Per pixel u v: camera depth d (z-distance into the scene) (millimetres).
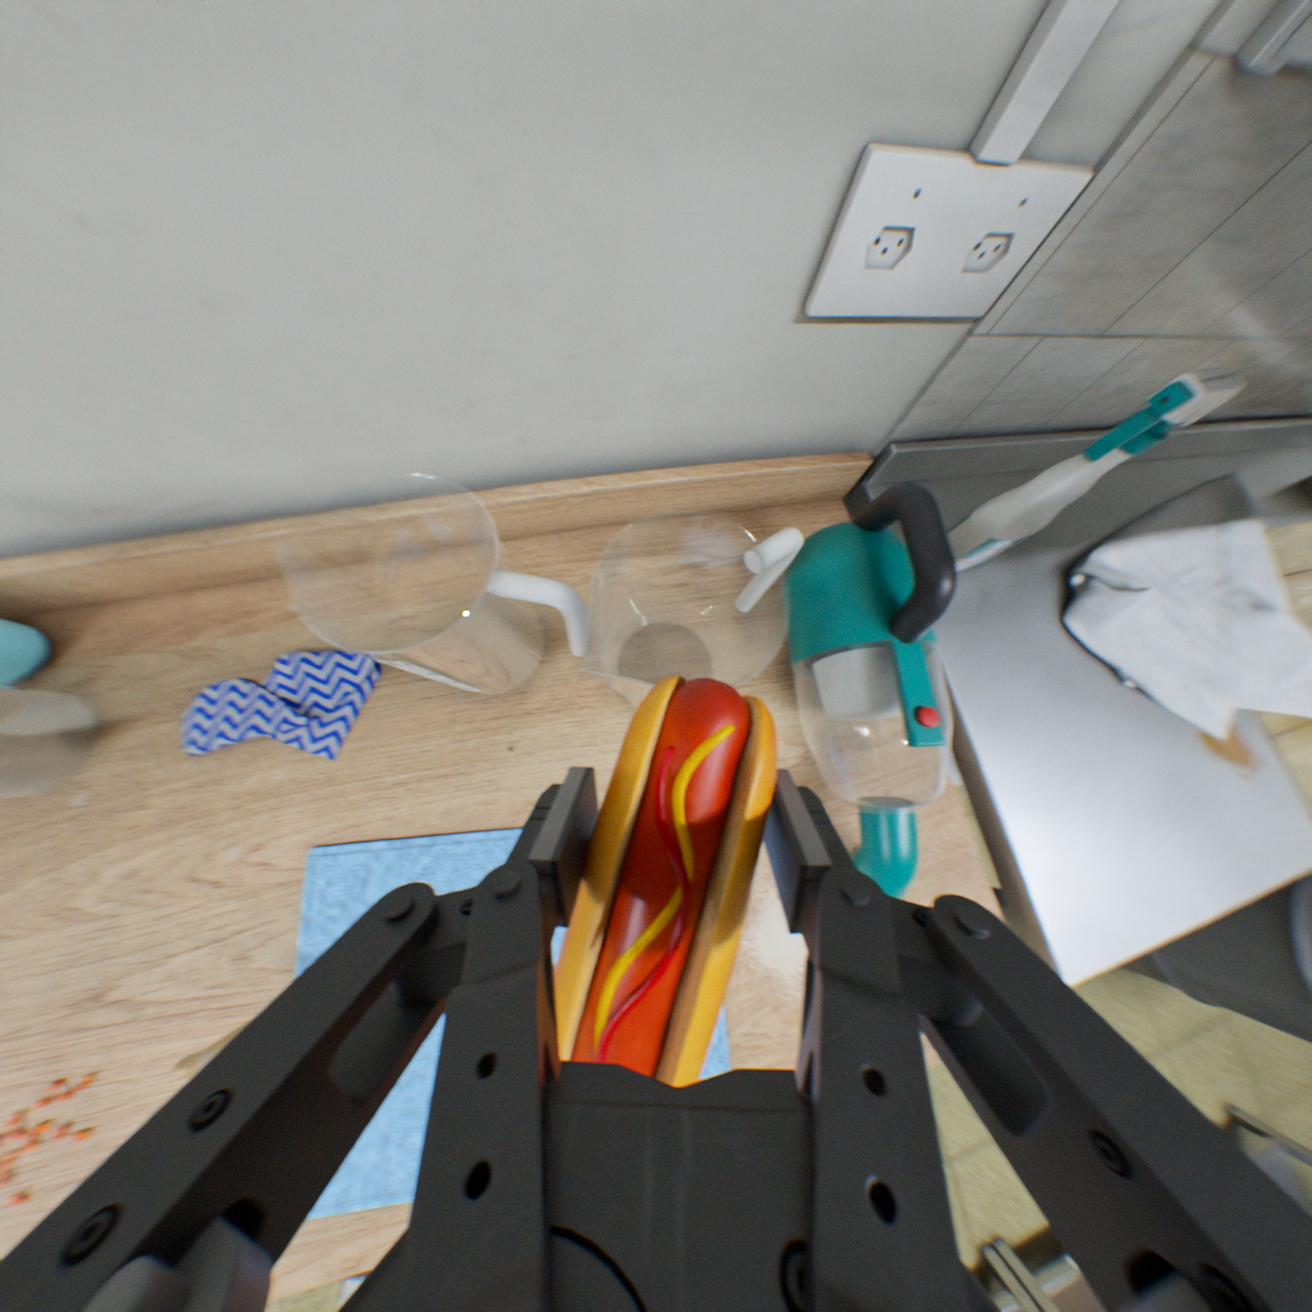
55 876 299
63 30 120
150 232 170
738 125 182
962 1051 58
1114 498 531
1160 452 549
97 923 293
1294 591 514
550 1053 51
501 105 161
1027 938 365
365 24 134
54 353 201
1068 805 385
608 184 194
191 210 167
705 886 96
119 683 350
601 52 153
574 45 149
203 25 126
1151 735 419
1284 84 192
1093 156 216
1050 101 182
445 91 154
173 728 344
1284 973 761
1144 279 294
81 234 164
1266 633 454
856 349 320
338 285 208
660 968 87
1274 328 370
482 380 281
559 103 164
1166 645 450
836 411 386
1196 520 528
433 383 275
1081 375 388
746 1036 317
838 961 55
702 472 403
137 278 183
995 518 380
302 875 320
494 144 171
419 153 169
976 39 166
